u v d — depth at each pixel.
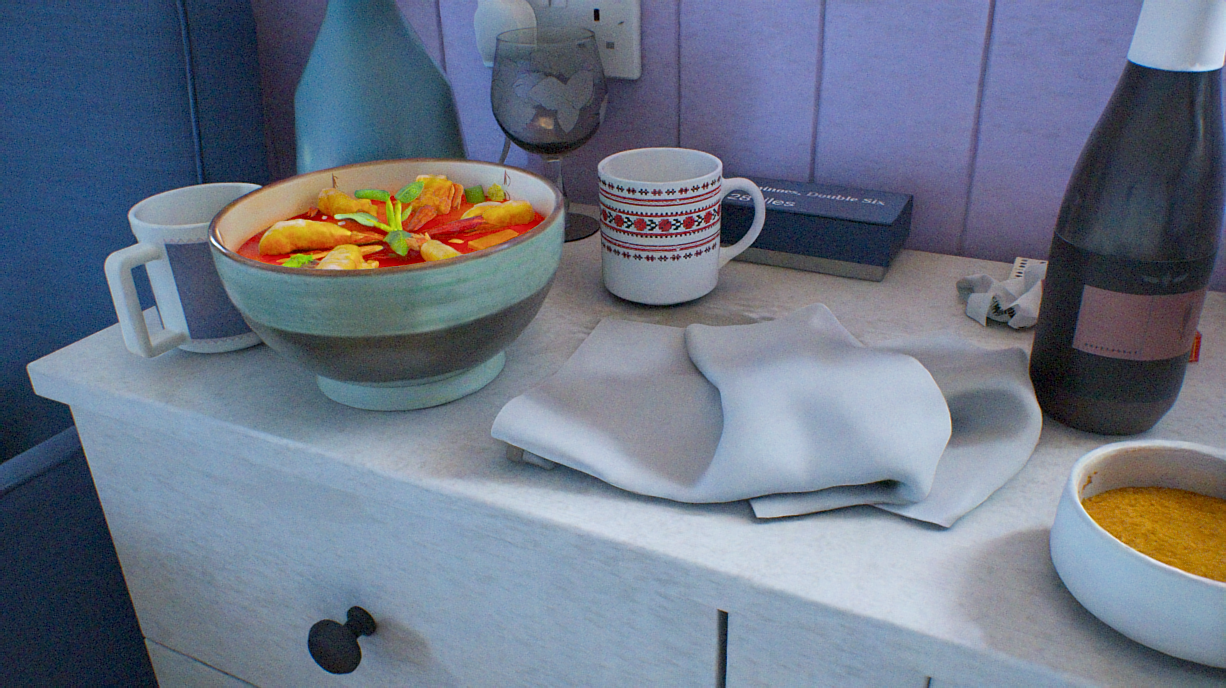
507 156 0.871
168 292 0.586
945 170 0.702
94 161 0.852
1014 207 0.691
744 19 0.723
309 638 0.547
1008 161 0.680
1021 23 0.642
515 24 0.772
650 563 0.427
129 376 0.583
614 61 0.775
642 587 0.453
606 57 0.776
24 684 0.702
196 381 0.575
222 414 0.540
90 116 0.838
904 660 0.385
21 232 0.928
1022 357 0.520
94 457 0.633
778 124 0.744
